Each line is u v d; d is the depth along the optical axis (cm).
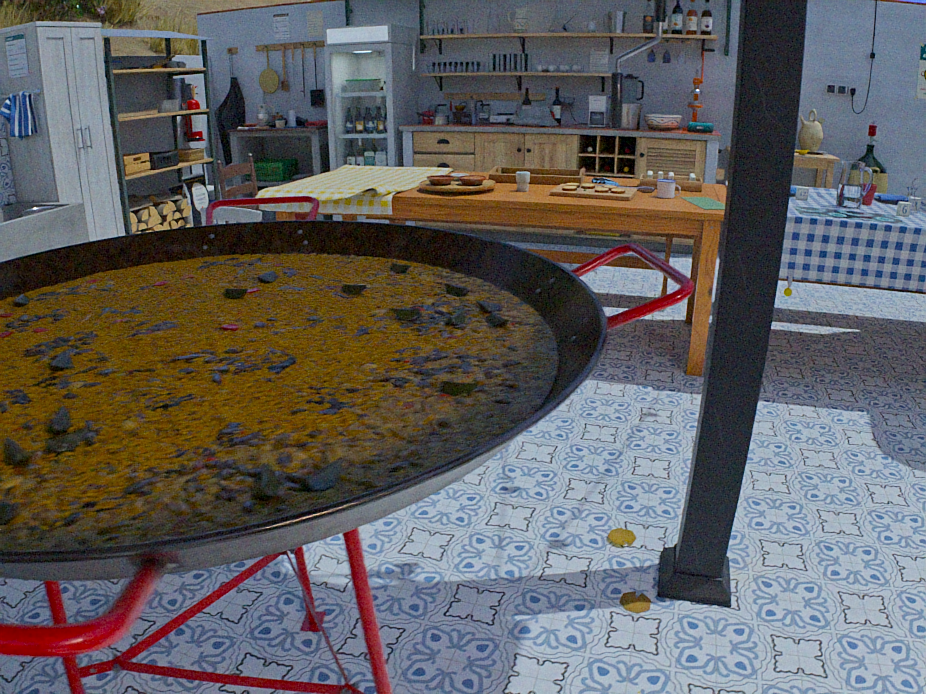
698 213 268.1
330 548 190.6
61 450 66.3
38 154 419.7
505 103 560.7
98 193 462.2
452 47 556.8
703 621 159.5
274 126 583.4
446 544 192.2
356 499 49.2
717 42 492.8
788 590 167.6
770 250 134.9
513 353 91.4
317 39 588.8
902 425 248.5
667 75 513.5
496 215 302.6
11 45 395.7
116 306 111.4
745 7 120.2
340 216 576.2
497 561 184.8
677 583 167.8
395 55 521.3
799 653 146.6
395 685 144.2
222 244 145.1
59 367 84.7
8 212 426.1
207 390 80.0
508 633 159.0
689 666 146.2
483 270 125.2
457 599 170.7
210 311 106.9
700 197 299.7
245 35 607.6
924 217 270.5
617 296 408.7
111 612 34.1
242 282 124.8
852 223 247.8
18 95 399.2
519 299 113.3
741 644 151.2
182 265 137.1
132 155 514.1
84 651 31.6
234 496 59.8
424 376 84.2
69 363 86.8
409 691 142.6
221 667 147.7
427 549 190.2
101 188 464.3
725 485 156.2
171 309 108.7
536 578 177.8
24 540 52.8
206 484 61.9
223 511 57.9
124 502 58.8
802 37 118.7
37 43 390.1
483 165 526.4
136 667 107.3
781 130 126.1
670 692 139.5
